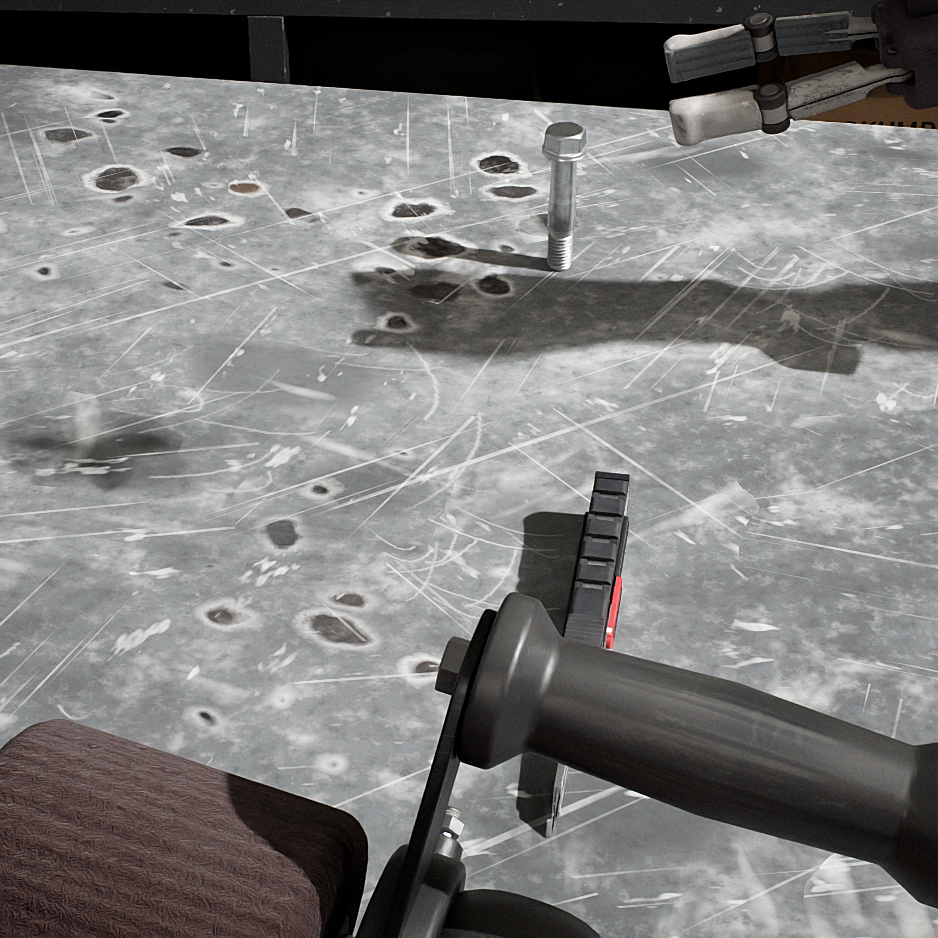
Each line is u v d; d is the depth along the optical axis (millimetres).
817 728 471
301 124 1065
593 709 472
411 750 676
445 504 790
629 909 619
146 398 849
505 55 2685
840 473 809
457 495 795
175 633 724
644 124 1068
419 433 830
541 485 801
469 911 512
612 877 630
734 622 732
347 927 536
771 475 808
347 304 914
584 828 647
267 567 756
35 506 786
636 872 632
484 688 468
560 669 476
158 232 967
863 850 469
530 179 1015
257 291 922
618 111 1081
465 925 508
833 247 961
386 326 898
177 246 956
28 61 3034
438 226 974
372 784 663
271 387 857
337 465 811
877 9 794
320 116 1073
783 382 864
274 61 2197
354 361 874
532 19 2160
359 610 736
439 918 496
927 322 905
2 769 506
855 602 742
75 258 946
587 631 693
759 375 868
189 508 786
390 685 703
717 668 711
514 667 469
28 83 1103
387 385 859
